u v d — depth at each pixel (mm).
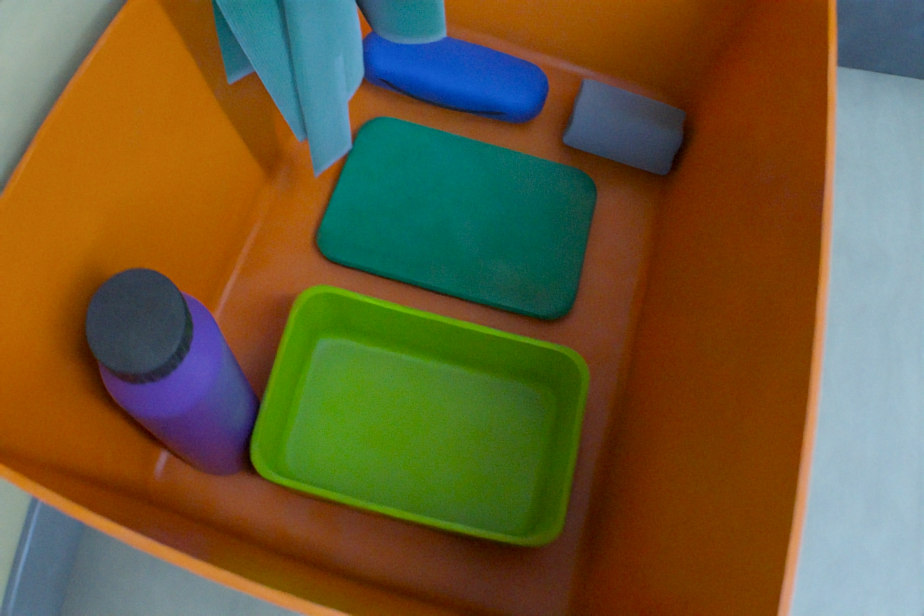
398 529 468
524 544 426
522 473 504
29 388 284
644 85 680
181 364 315
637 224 620
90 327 286
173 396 315
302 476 465
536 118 643
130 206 355
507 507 491
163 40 341
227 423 376
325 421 486
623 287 591
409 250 553
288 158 569
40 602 344
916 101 784
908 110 773
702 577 321
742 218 439
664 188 635
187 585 414
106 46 291
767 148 437
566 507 442
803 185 370
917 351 634
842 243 666
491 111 604
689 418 410
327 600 244
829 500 552
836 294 640
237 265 520
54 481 249
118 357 285
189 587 413
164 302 301
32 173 260
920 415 605
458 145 601
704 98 613
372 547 458
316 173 500
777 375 328
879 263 667
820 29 412
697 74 647
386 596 382
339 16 397
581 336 564
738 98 523
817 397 295
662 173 620
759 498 301
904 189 717
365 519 466
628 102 605
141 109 340
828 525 542
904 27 713
